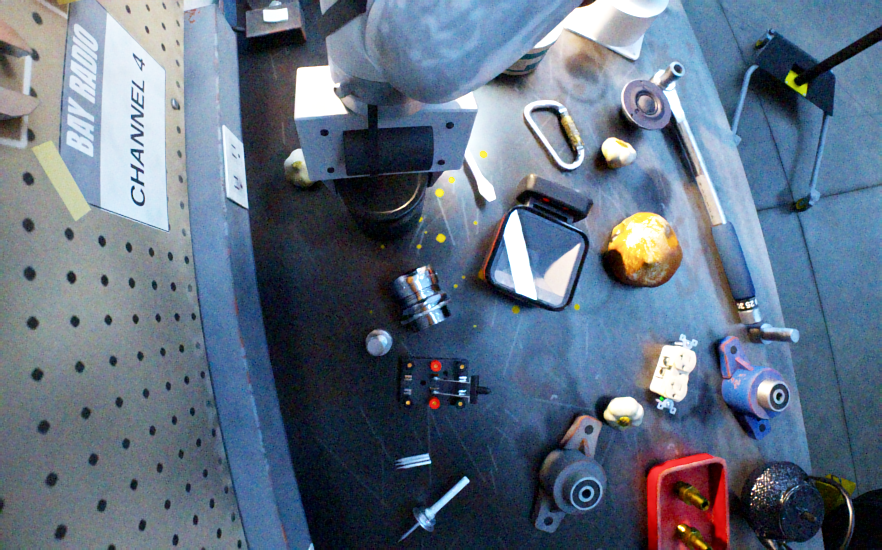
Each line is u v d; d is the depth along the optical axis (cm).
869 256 154.1
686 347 45.4
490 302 47.3
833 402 142.2
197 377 28.6
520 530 43.5
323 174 30.6
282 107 48.9
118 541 16.7
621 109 52.6
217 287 33.2
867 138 164.1
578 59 53.2
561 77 52.5
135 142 25.3
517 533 43.5
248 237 39.2
